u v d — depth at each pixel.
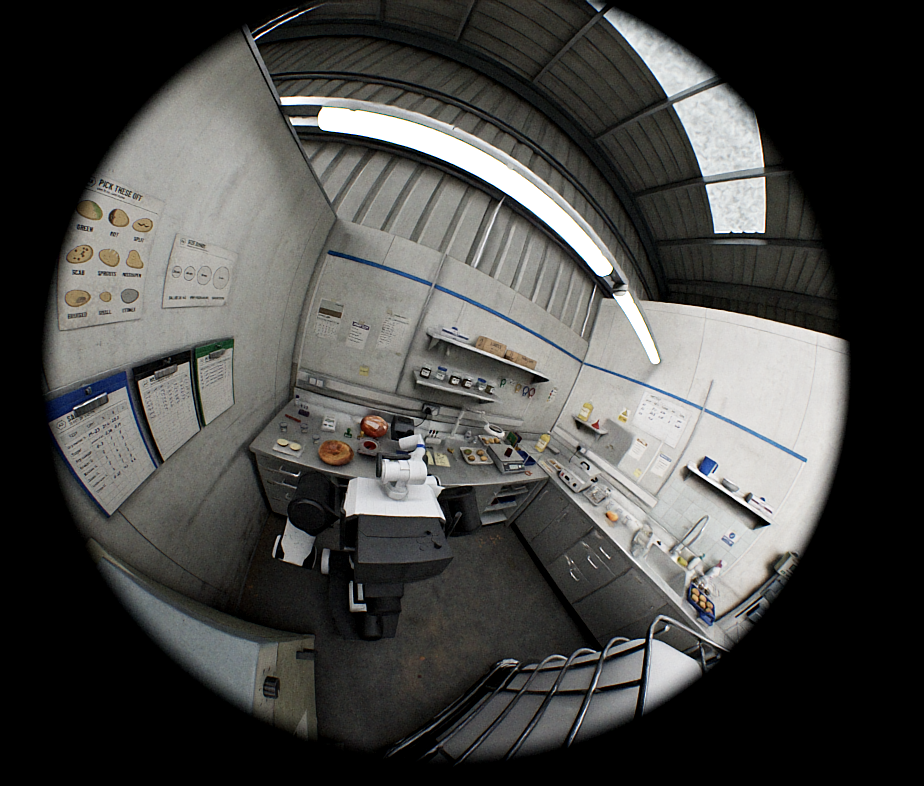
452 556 0.267
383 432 1.283
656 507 0.728
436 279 1.319
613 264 0.543
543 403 2.060
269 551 0.555
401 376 1.463
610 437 1.489
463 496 0.459
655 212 1.398
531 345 1.759
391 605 0.259
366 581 0.233
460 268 1.364
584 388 1.995
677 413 0.870
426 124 0.233
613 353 1.704
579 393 2.047
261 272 0.537
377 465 0.401
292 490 0.792
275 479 0.740
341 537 0.270
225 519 0.343
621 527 0.762
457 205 1.233
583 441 1.789
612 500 1.126
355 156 0.834
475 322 1.527
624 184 1.342
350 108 0.151
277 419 0.931
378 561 0.214
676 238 1.430
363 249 1.123
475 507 0.463
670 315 1.043
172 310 0.159
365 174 0.937
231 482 0.472
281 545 0.236
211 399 0.378
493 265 1.509
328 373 1.306
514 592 0.805
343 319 1.232
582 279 1.846
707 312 0.636
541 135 1.066
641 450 1.116
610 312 1.800
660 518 0.637
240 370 0.580
